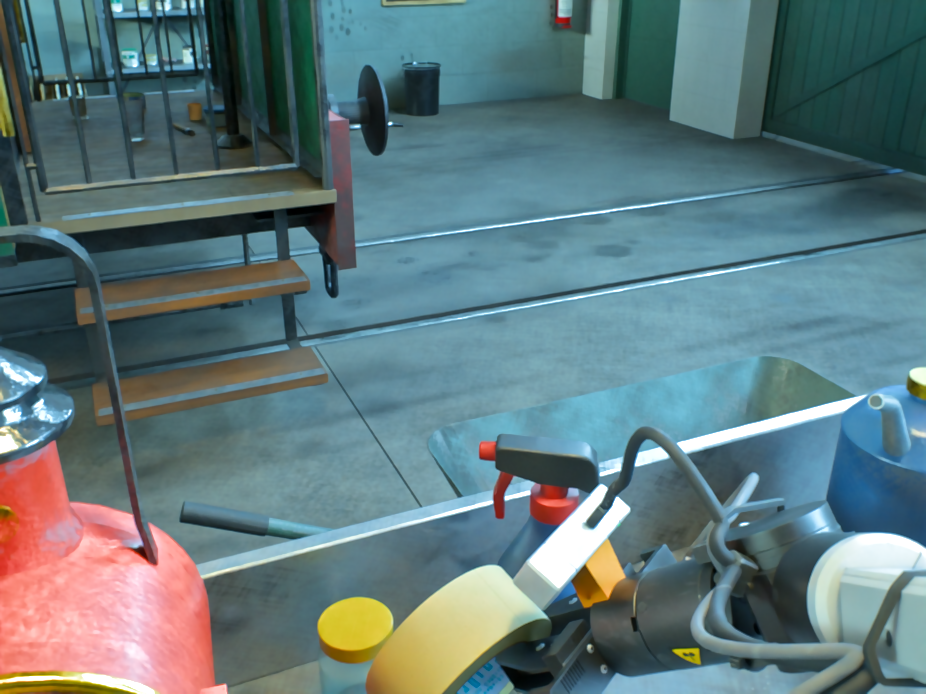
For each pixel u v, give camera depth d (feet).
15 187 7.648
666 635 1.590
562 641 1.733
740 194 17.353
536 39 26.385
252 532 4.894
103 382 8.578
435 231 15.205
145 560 1.755
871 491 2.559
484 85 26.298
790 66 20.838
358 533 2.432
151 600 1.664
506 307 12.133
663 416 5.903
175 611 1.706
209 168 9.603
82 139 7.753
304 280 8.756
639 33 25.578
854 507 2.624
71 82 7.546
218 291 8.485
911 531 2.526
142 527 1.724
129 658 1.476
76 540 1.679
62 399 1.613
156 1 21.053
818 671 1.044
